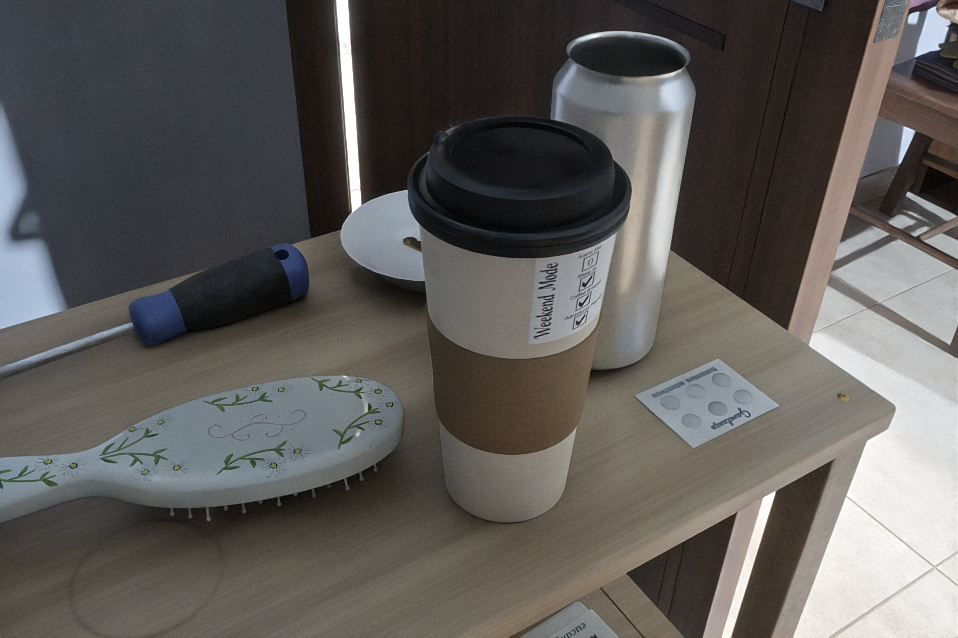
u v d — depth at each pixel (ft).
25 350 1.658
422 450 1.471
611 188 1.077
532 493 1.318
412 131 3.908
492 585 1.265
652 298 1.548
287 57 4.106
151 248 4.237
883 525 4.676
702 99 2.385
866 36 1.921
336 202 4.607
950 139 5.385
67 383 1.588
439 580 1.271
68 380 1.594
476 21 3.203
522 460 1.264
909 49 6.632
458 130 1.137
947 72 5.449
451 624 1.215
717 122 2.364
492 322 1.105
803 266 2.266
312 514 1.362
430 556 1.303
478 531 1.341
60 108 3.699
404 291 1.824
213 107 4.042
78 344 1.611
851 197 2.208
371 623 1.214
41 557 1.292
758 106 2.230
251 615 1.221
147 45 3.753
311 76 4.173
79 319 1.735
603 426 1.522
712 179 2.444
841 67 1.996
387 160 4.225
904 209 7.266
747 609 1.947
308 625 1.210
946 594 4.342
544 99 2.997
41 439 1.478
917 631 4.178
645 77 1.304
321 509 1.370
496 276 1.058
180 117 3.986
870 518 4.710
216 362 1.639
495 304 1.085
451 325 1.146
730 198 2.409
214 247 4.413
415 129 3.877
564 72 1.380
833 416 1.550
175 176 4.116
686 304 1.803
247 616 1.220
